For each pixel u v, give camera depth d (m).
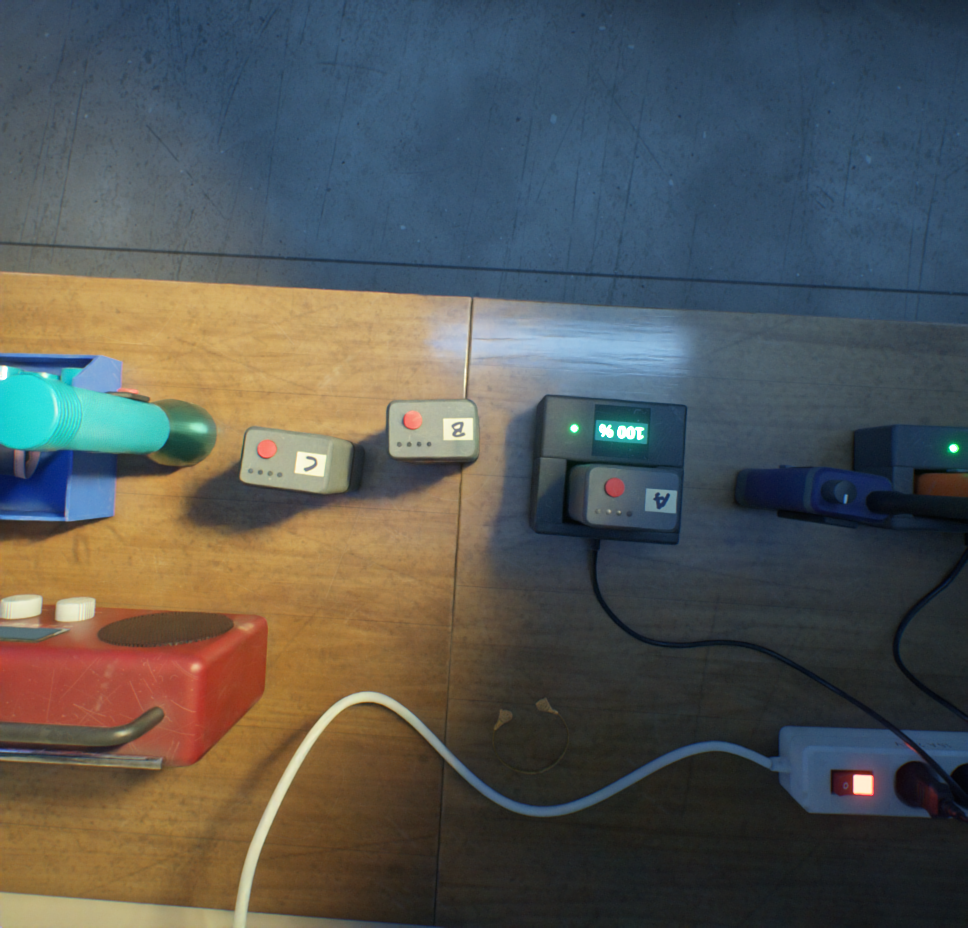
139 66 1.505
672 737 0.526
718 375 0.540
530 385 0.543
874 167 1.454
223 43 1.503
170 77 1.502
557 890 0.522
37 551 0.546
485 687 0.532
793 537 0.532
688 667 0.529
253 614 0.539
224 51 1.502
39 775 0.536
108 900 0.530
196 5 1.510
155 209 1.487
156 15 1.511
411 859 0.526
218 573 0.541
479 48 1.489
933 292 1.437
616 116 1.473
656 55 1.478
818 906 0.517
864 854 0.518
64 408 0.356
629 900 0.521
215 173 1.488
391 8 1.498
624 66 1.479
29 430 0.349
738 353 0.541
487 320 0.547
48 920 0.503
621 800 0.525
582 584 0.534
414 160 1.479
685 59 1.476
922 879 0.516
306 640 0.537
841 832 0.519
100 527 0.546
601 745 0.527
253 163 1.487
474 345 0.546
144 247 1.483
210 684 0.413
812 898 0.517
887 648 0.526
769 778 0.523
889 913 0.515
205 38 1.505
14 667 0.401
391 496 0.541
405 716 0.523
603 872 0.522
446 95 1.485
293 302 0.551
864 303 1.439
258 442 0.427
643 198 1.462
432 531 0.539
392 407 0.426
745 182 1.459
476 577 0.536
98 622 0.477
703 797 0.523
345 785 0.530
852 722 0.523
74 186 1.494
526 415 0.542
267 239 1.478
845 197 1.452
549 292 1.456
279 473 0.425
